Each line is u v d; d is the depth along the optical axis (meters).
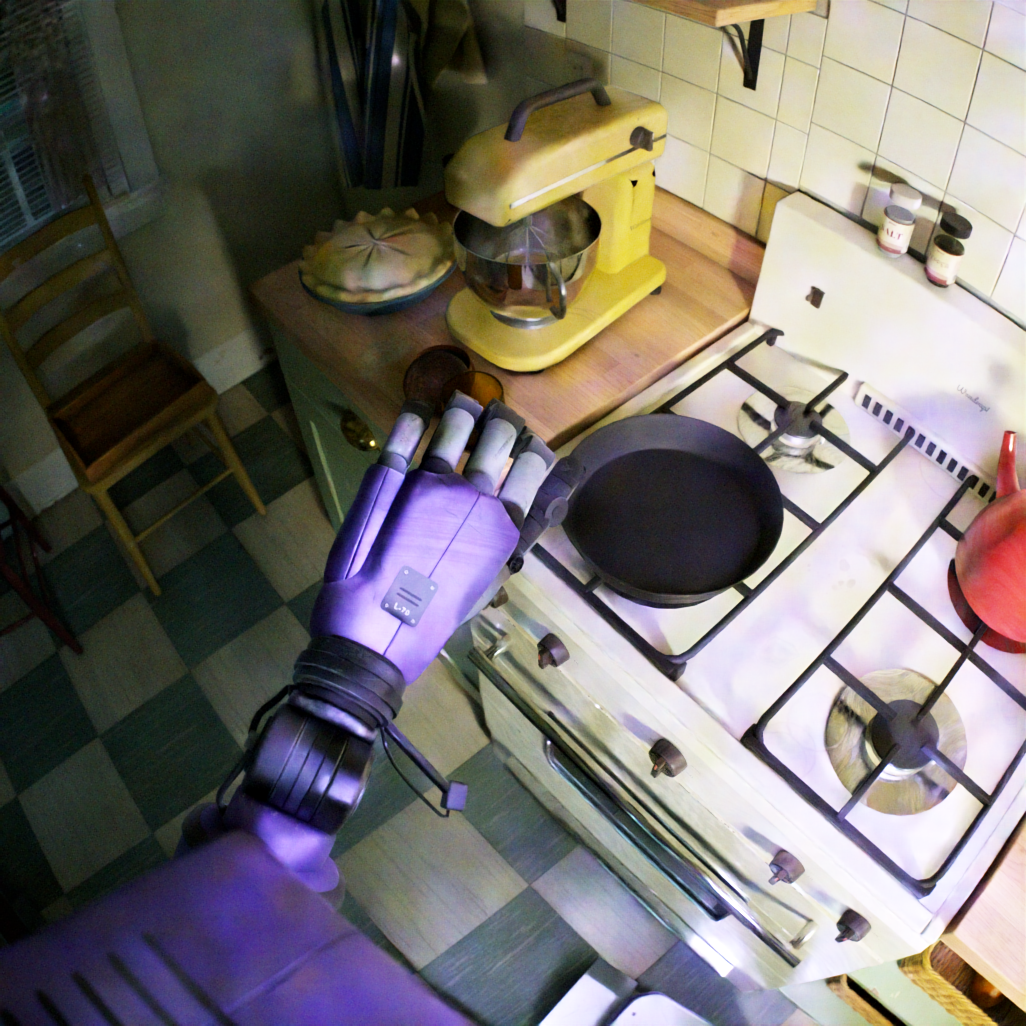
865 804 0.761
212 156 1.871
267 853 0.248
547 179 0.924
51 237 1.554
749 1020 1.319
